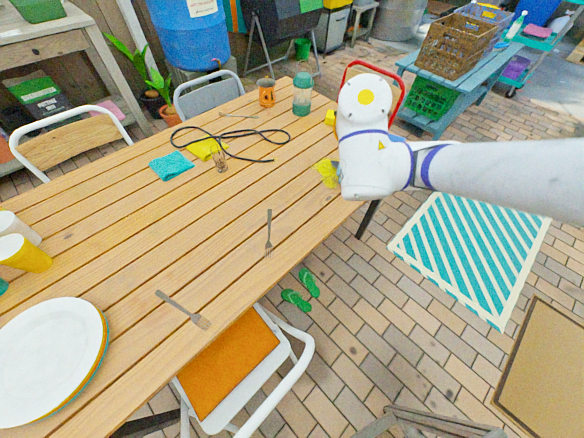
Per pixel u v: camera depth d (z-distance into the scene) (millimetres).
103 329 564
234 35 2618
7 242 624
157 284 664
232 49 2696
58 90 1684
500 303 1397
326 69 2980
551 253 1599
